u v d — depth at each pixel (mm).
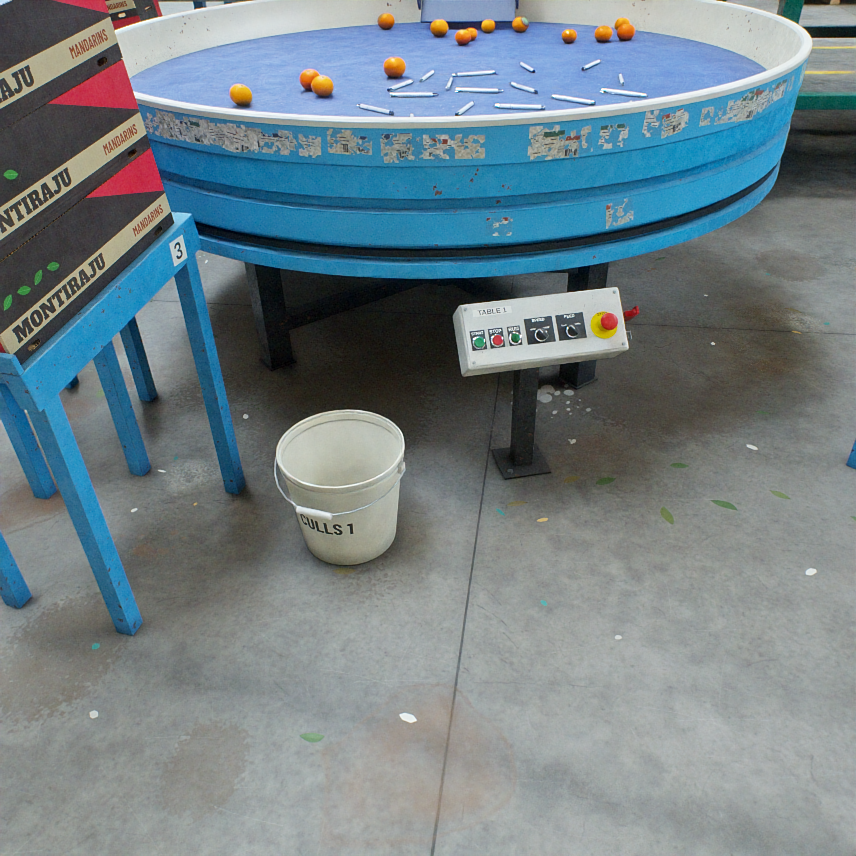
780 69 1765
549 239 1688
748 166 1855
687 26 2747
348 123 1516
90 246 1360
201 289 1691
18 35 1149
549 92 2156
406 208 1621
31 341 1261
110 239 1407
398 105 2081
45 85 1211
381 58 2610
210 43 2843
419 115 1990
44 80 1207
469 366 1690
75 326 1332
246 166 1645
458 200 1607
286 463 1759
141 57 2541
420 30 3046
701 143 1690
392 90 2211
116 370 1903
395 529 1847
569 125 1532
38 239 1243
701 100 1618
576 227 1669
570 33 2711
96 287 1390
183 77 2432
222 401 1852
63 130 1262
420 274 1694
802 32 2126
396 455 1793
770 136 1933
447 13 3025
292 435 1782
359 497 1643
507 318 1711
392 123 1504
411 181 1573
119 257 1438
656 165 1656
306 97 2180
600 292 1748
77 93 1279
